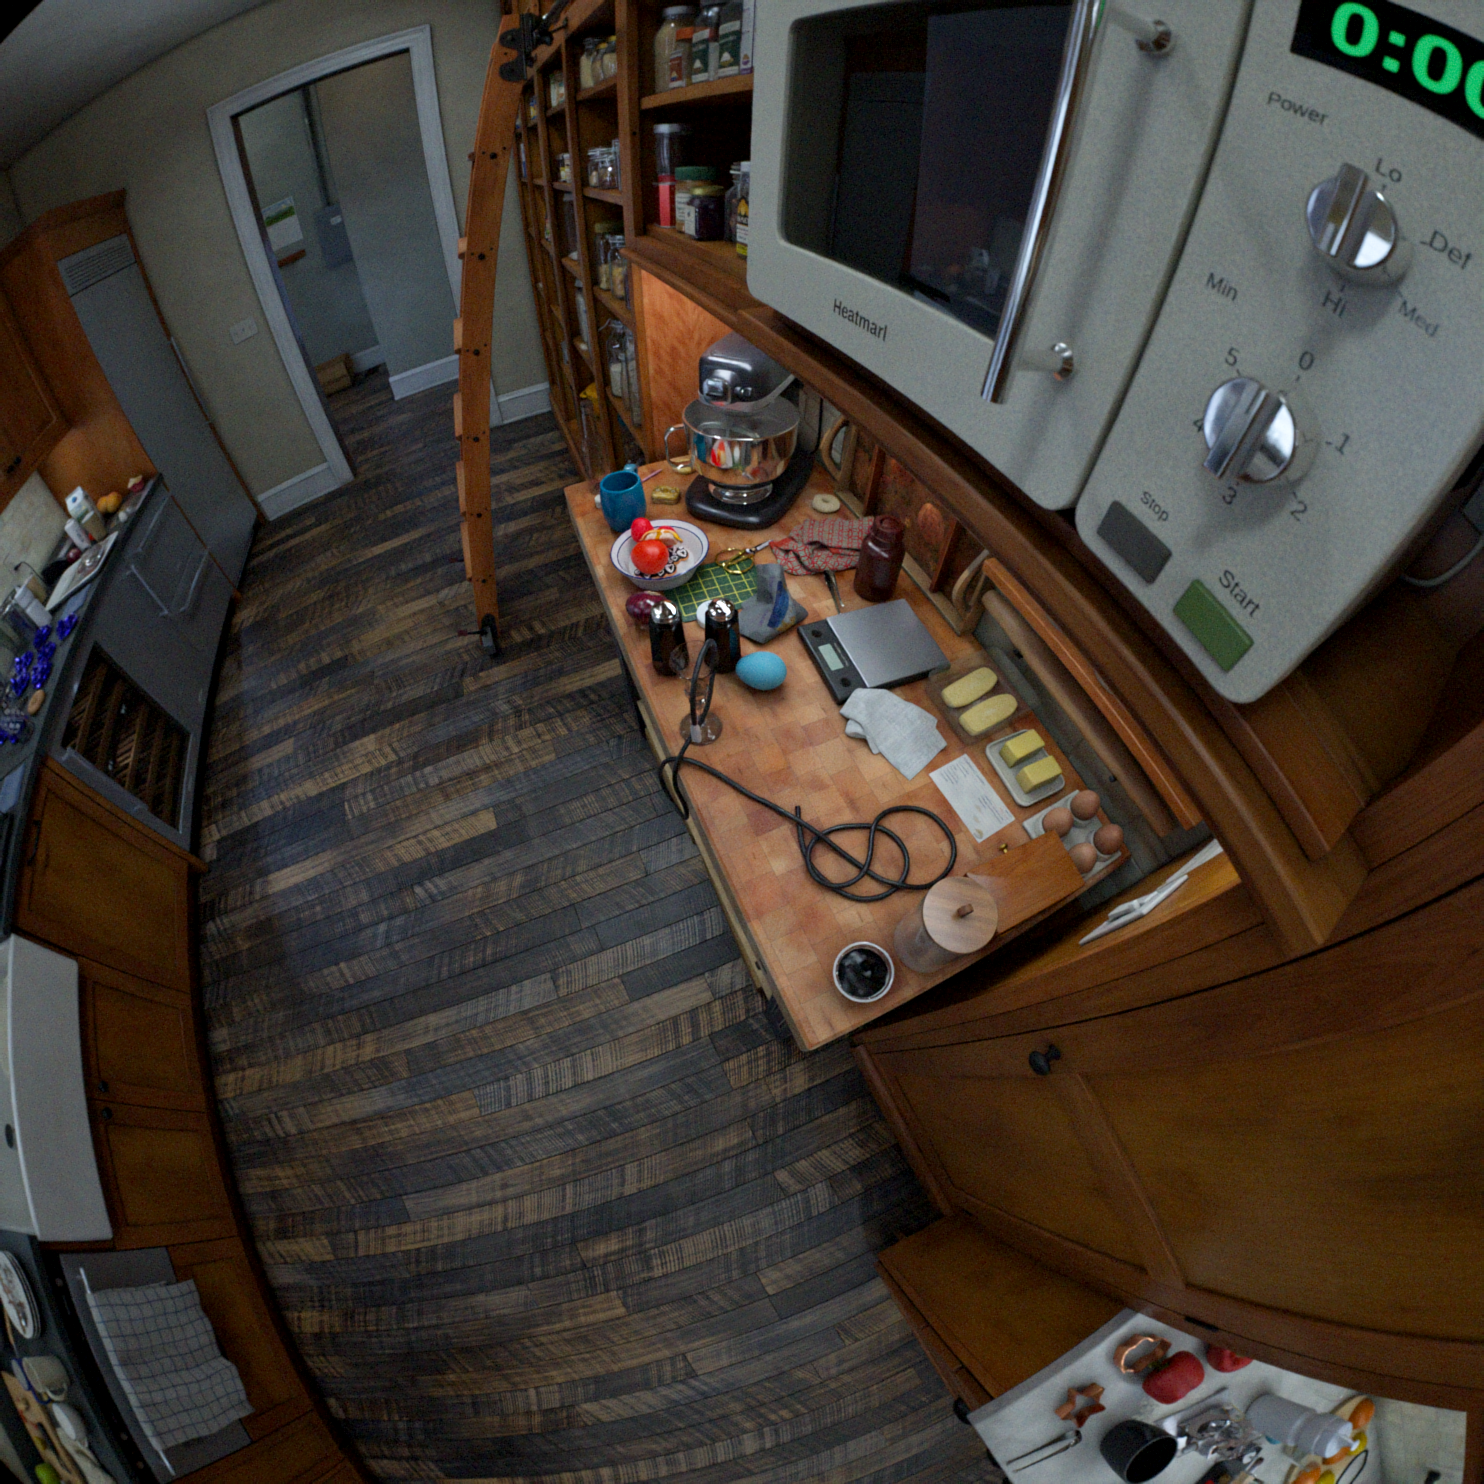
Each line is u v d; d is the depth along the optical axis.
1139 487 0.186
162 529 1.524
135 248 0.868
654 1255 1.122
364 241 2.265
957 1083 0.841
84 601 1.038
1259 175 0.072
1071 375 0.186
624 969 1.529
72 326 0.680
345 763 1.803
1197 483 0.161
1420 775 0.148
